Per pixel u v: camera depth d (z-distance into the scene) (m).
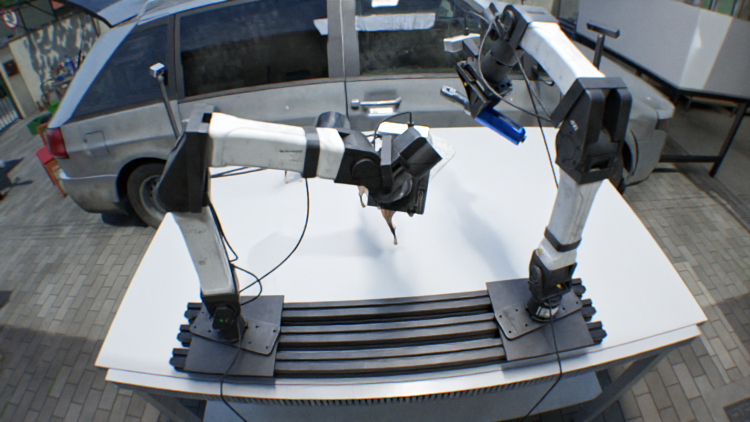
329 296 0.814
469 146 1.297
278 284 0.846
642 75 3.536
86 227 2.382
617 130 0.427
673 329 0.647
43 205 2.698
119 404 1.319
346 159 0.486
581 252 0.866
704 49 1.728
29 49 4.912
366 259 0.898
